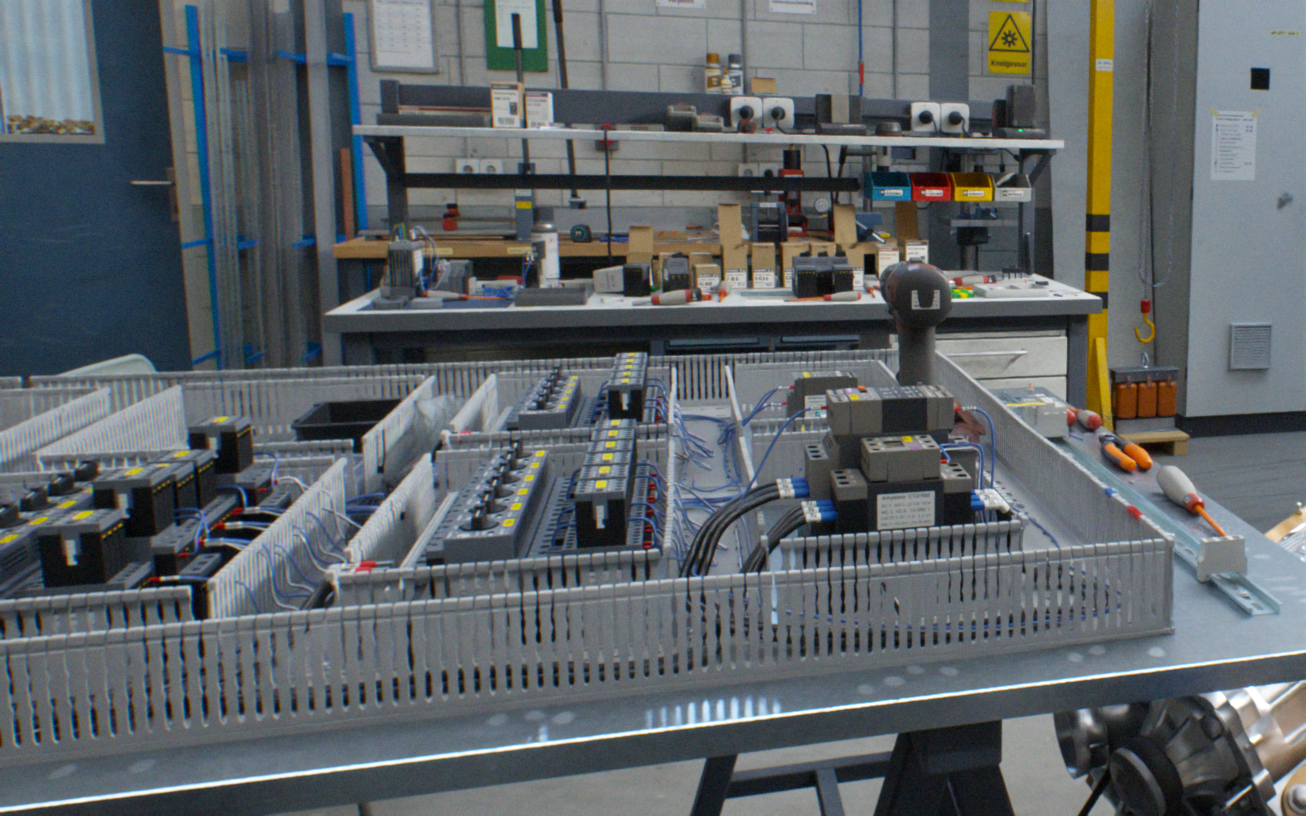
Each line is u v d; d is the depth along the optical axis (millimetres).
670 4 5088
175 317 4841
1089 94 4957
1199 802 1621
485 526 934
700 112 3328
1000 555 941
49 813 714
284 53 4432
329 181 4721
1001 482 1434
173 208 4778
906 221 3558
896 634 958
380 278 4909
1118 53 5676
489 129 2932
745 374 1738
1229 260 5374
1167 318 5592
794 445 1329
